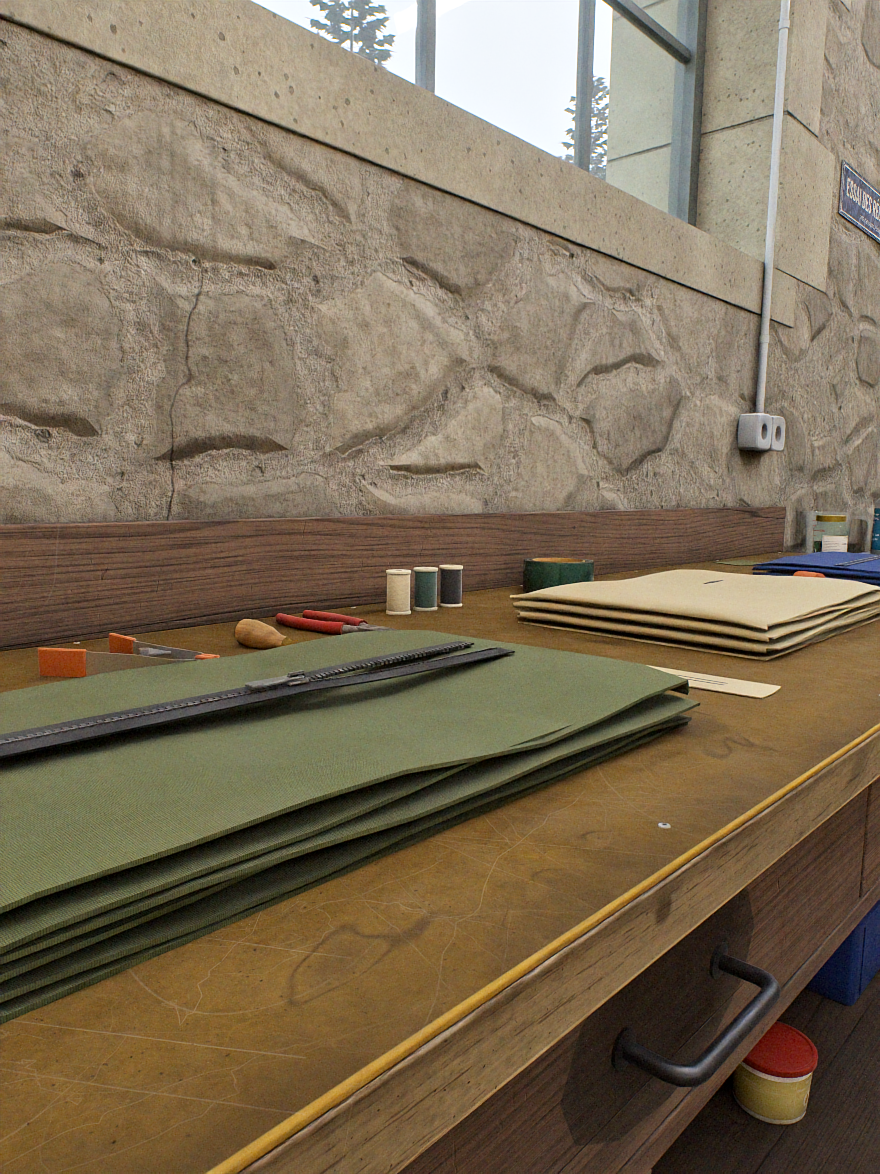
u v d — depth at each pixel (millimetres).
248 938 309
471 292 1272
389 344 1160
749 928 543
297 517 1067
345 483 1126
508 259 1328
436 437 1247
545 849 388
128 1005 268
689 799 454
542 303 1403
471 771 436
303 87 1010
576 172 1428
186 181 917
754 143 2092
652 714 547
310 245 1046
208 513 978
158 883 294
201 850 319
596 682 558
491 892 347
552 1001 308
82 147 833
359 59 1067
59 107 814
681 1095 489
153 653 719
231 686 546
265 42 966
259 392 1013
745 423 1994
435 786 415
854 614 1035
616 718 532
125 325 883
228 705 460
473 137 1235
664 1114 474
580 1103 401
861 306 2572
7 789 351
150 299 900
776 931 581
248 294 988
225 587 979
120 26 844
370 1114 241
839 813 663
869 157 2494
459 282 1250
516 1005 291
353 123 1070
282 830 342
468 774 432
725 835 414
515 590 1332
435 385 1234
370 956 298
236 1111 224
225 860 314
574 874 364
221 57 928
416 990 279
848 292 2476
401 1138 252
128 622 895
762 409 2045
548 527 1441
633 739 525
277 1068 241
